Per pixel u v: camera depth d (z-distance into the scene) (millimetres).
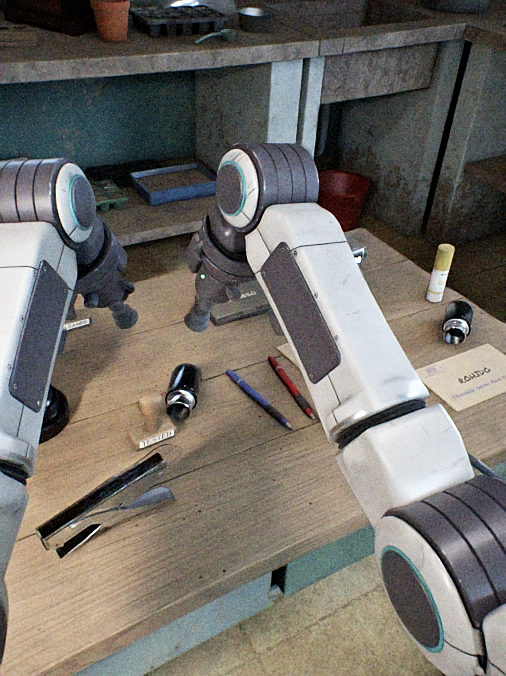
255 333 1009
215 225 551
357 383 443
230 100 2457
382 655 1416
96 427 831
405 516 400
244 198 503
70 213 500
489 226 2940
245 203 505
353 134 3075
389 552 406
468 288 2617
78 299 1058
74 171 511
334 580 1544
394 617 1483
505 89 2538
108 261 565
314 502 754
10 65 1740
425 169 2770
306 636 1437
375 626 1464
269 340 997
